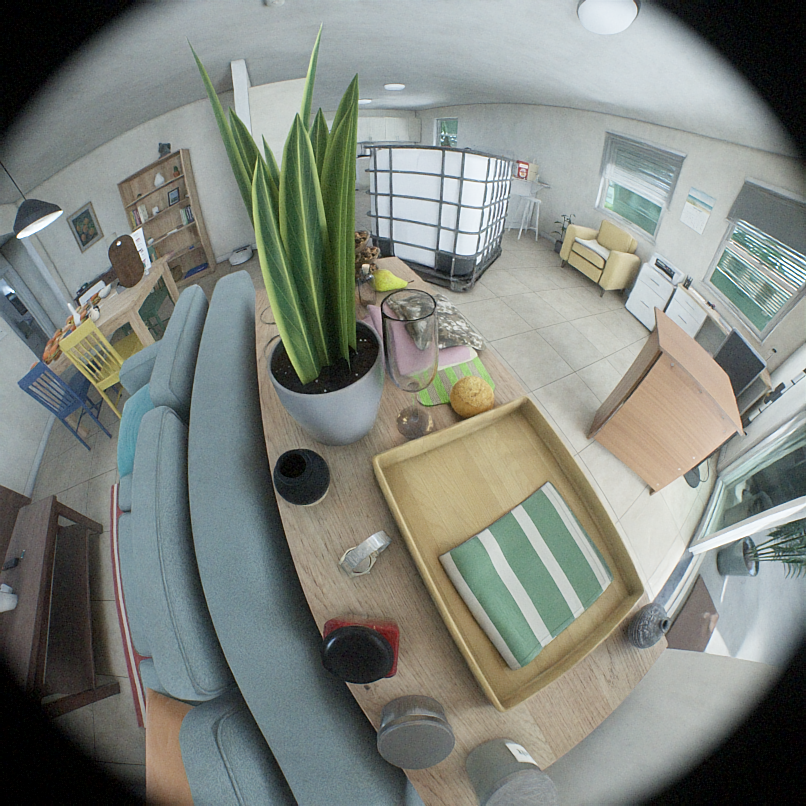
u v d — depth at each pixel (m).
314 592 0.272
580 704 0.125
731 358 0.848
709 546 0.595
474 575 0.269
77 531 0.642
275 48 0.610
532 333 1.829
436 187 1.552
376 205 1.877
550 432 0.378
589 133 1.560
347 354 0.316
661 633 0.129
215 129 1.416
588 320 2.005
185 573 0.271
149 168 1.248
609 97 0.775
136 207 1.550
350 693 0.224
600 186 2.018
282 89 1.063
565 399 1.459
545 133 2.152
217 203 2.241
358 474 0.374
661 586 0.675
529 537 0.301
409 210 1.804
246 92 0.912
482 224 1.706
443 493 0.349
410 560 0.302
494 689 0.174
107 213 1.303
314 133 0.162
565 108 1.534
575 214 2.672
